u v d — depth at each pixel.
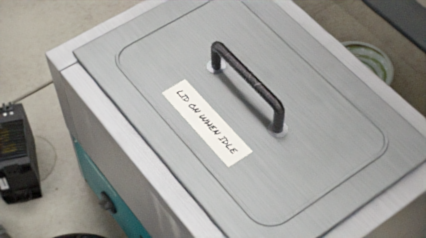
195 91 0.694
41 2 1.099
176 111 0.681
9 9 1.092
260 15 0.748
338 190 0.631
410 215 0.659
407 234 0.697
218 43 0.679
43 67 1.027
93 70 0.710
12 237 0.876
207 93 0.693
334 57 0.717
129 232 0.832
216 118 0.675
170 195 0.638
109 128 0.679
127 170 0.692
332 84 0.696
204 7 0.757
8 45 1.051
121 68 0.709
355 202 0.624
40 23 1.075
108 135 0.684
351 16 1.077
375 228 0.619
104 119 0.685
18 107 0.890
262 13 0.751
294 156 0.651
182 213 0.627
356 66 0.719
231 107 0.683
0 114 0.883
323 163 0.647
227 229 0.610
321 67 0.710
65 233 0.878
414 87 1.000
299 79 0.701
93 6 1.093
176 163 0.648
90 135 0.748
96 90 0.705
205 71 0.708
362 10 1.083
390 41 1.048
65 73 0.717
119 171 0.722
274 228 0.611
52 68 0.738
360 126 0.669
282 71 0.707
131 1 1.099
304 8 1.087
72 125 0.798
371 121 0.671
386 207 0.629
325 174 0.640
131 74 0.707
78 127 0.777
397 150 0.654
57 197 0.906
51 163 0.935
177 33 0.737
